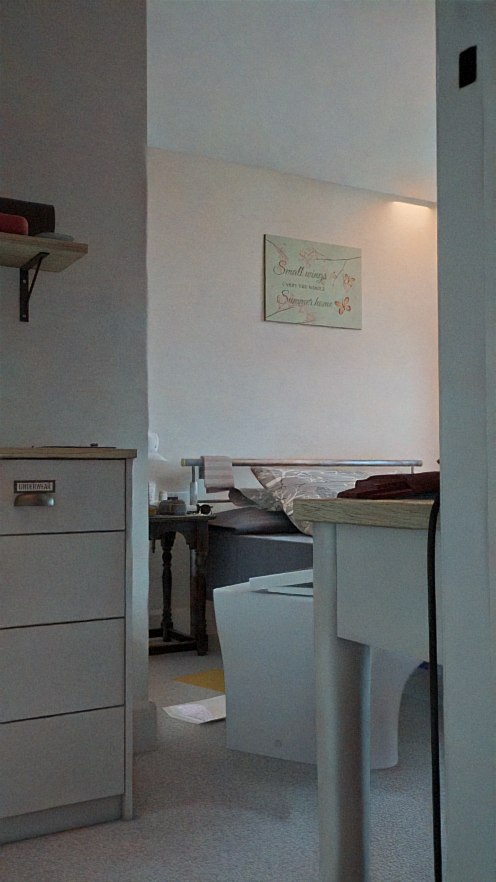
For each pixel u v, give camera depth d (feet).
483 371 1.615
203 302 14.371
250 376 14.766
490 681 1.592
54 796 6.256
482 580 1.611
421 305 16.679
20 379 7.730
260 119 12.970
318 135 13.587
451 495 1.685
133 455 6.594
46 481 6.292
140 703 8.153
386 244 16.307
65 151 8.007
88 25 8.161
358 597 2.635
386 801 6.874
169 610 13.521
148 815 6.616
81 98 8.101
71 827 6.376
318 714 2.821
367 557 2.599
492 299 1.544
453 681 1.675
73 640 6.359
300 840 6.150
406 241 16.547
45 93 7.935
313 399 15.384
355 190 15.991
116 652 6.518
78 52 8.103
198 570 12.506
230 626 8.033
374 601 2.567
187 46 10.790
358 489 2.882
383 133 13.532
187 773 7.536
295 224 15.318
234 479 14.547
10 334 7.701
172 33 10.478
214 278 14.488
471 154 1.651
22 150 7.812
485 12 1.572
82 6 8.138
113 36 8.280
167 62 11.198
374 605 2.567
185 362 14.172
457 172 1.683
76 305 8.007
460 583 1.661
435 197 16.639
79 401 7.990
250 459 14.257
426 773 7.514
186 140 13.755
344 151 14.258
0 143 7.718
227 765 7.736
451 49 1.704
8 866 5.787
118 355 8.193
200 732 8.733
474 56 1.649
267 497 13.238
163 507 12.511
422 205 16.771
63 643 6.322
